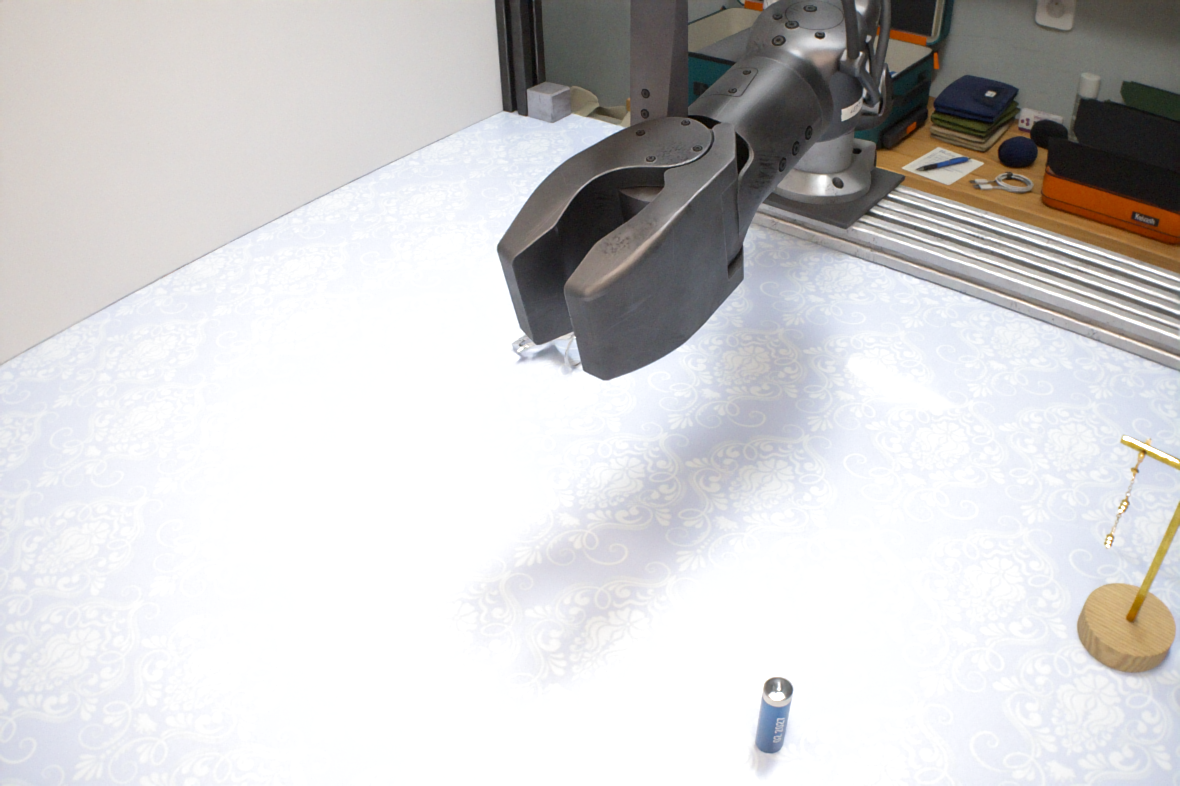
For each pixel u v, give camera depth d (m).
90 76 0.783
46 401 0.763
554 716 0.524
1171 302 0.787
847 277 0.879
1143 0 1.782
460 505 0.659
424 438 0.715
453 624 0.577
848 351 0.788
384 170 1.091
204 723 0.519
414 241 0.954
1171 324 0.757
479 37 1.141
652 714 0.523
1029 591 0.579
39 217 0.792
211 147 0.911
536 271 0.478
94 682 0.539
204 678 0.544
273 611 0.586
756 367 0.774
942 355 0.780
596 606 0.586
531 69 1.188
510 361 0.789
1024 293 0.814
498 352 0.799
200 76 0.871
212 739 0.510
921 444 0.694
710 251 0.490
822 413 0.726
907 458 0.683
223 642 0.566
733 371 0.770
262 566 0.616
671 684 0.539
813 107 0.540
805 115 0.535
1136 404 0.721
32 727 0.511
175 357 0.808
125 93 0.816
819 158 0.910
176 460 0.701
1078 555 0.600
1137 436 0.691
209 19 0.855
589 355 0.475
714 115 0.513
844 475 0.671
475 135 1.160
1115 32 1.851
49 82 0.755
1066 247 0.858
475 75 1.160
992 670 0.534
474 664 0.553
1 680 0.537
